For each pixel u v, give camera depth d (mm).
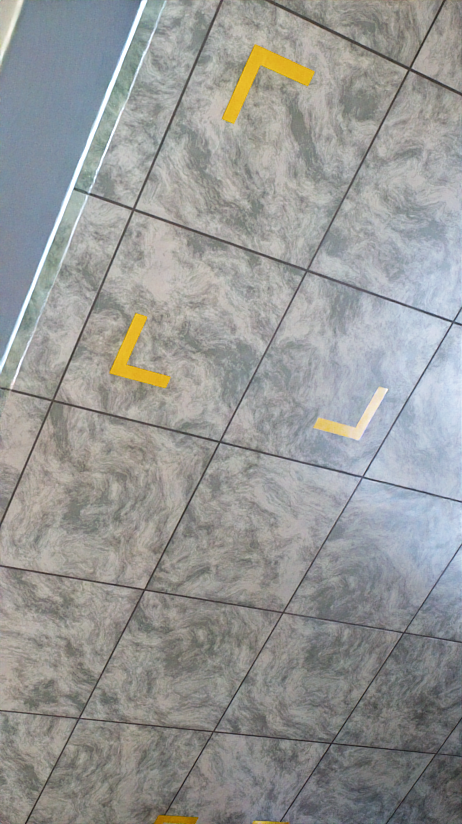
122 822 1721
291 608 1564
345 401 1380
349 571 1557
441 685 1774
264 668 1618
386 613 1633
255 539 1467
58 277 1165
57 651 1471
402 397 1405
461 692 1801
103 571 1416
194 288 1223
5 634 1426
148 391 1281
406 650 1696
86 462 1311
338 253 1255
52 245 1143
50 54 121
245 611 1538
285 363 1319
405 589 1615
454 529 1575
